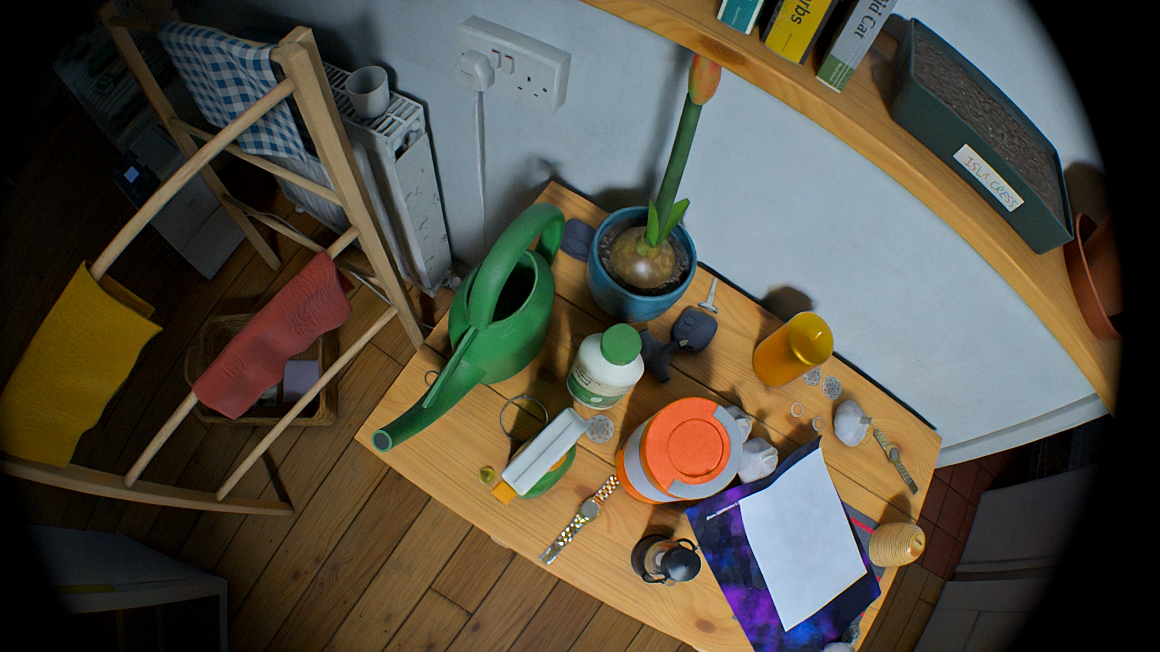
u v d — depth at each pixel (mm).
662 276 571
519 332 536
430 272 1156
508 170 833
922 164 244
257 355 670
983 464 1340
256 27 853
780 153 493
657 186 661
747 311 687
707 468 465
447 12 582
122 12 1219
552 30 528
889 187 429
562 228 584
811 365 552
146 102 1110
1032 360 425
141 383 1254
